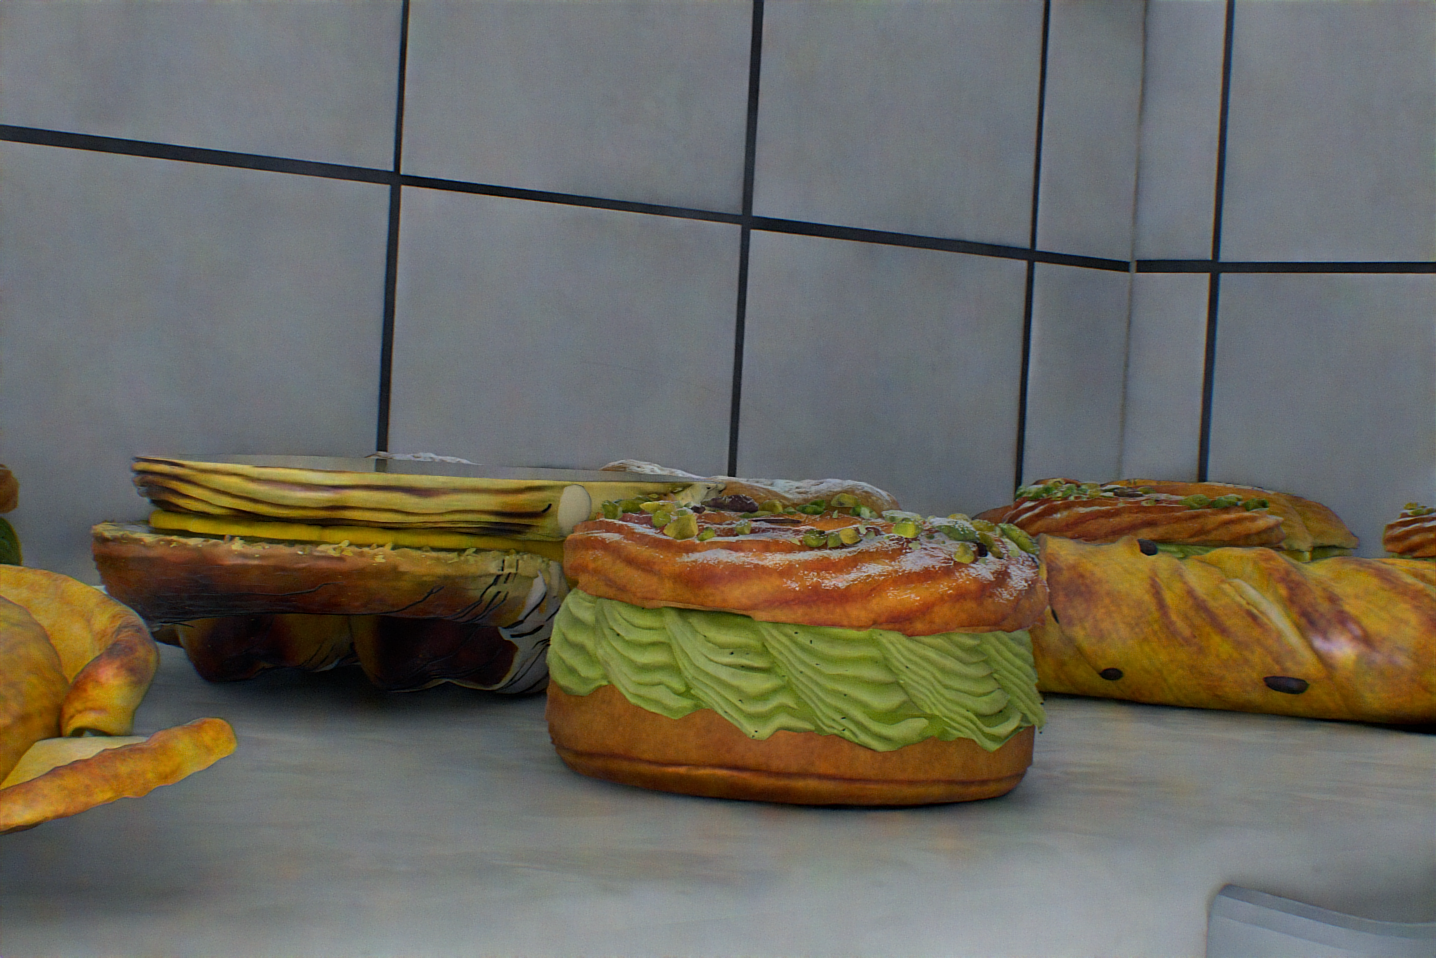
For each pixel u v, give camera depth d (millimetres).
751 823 521
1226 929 519
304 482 648
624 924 432
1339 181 1418
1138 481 1207
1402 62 1392
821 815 536
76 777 395
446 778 558
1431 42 1379
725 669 543
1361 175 1408
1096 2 1484
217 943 388
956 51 1415
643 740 551
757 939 447
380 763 575
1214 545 967
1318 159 1428
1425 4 1382
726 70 1313
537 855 470
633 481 703
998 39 1435
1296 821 565
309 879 435
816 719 540
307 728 627
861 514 623
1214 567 788
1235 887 524
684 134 1298
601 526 575
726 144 1316
